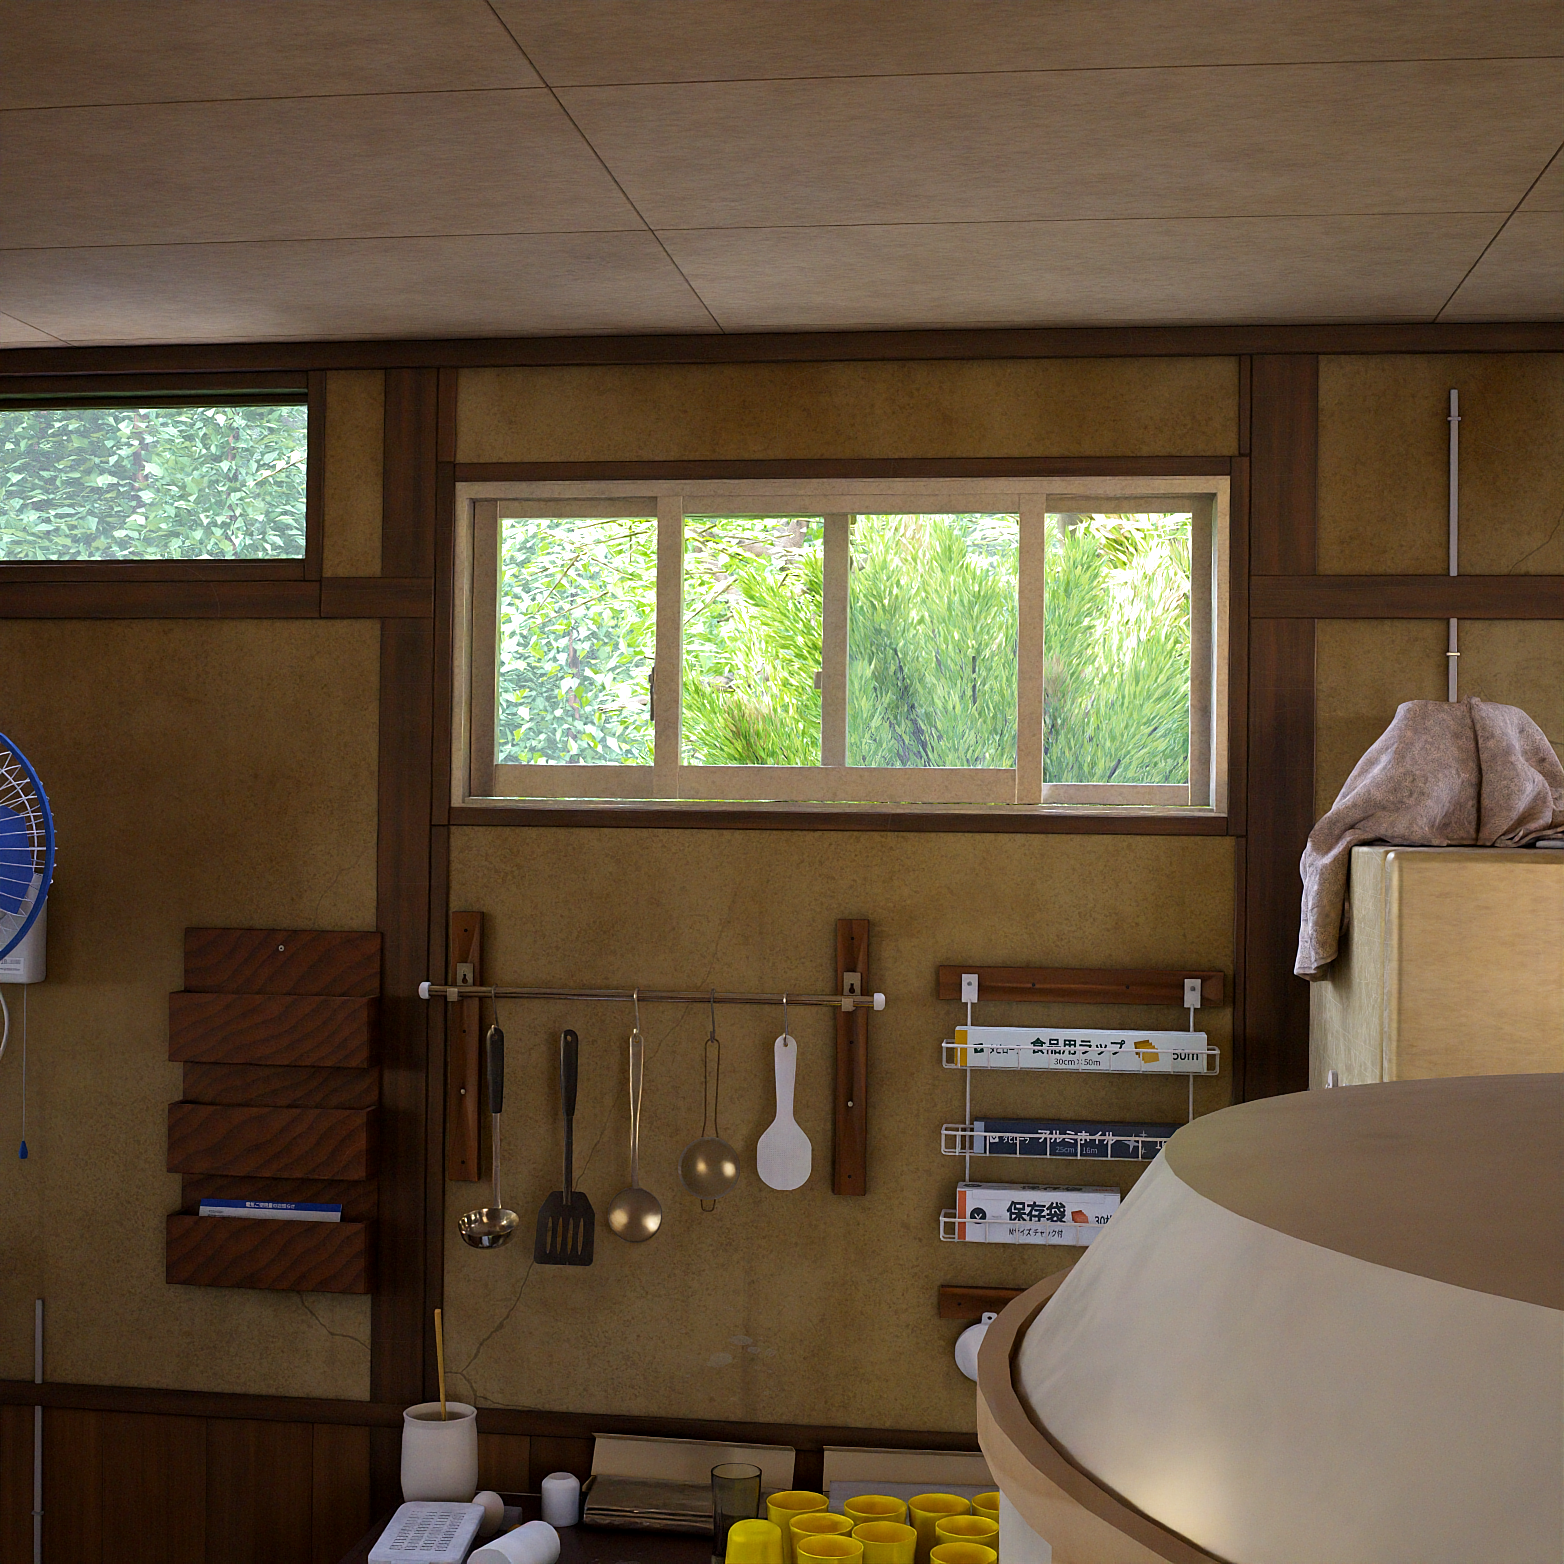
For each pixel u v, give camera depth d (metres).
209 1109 2.956
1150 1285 0.442
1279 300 2.684
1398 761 2.391
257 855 3.018
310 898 3.006
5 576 3.072
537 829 2.963
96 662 3.055
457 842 2.979
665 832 2.939
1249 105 1.947
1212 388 2.848
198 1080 3.012
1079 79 1.886
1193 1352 0.409
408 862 2.982
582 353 2.946
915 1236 2.884
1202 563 2.924
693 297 2.714
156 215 2.356
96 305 2.787
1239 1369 0.393
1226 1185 0.456
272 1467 3.002
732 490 2.935
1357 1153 0.475
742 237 2.426
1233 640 2.835
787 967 2.913
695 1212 2.925
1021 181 2.195
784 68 1.869
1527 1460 0.333
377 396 3.004
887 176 2.185
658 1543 2.756
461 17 1.755
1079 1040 2.779
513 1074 2.963
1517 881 2.061
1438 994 2.069
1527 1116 0.500
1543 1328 0.345
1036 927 2.869
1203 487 2.848
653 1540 2.767
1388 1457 0.351
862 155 2.116
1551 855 2.061
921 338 2.882
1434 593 2.797
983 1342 0.513
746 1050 2.919
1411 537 2.810
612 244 2.463
